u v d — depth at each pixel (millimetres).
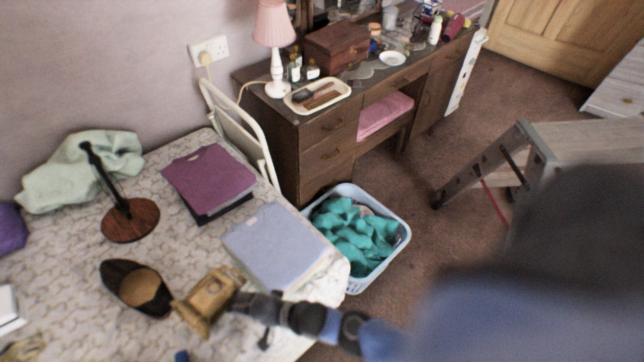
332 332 754
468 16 3596
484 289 162
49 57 1103
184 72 1406
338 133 1536
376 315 1584
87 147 959
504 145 1381
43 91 1141
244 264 1059
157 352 952
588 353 86
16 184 1249
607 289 150
